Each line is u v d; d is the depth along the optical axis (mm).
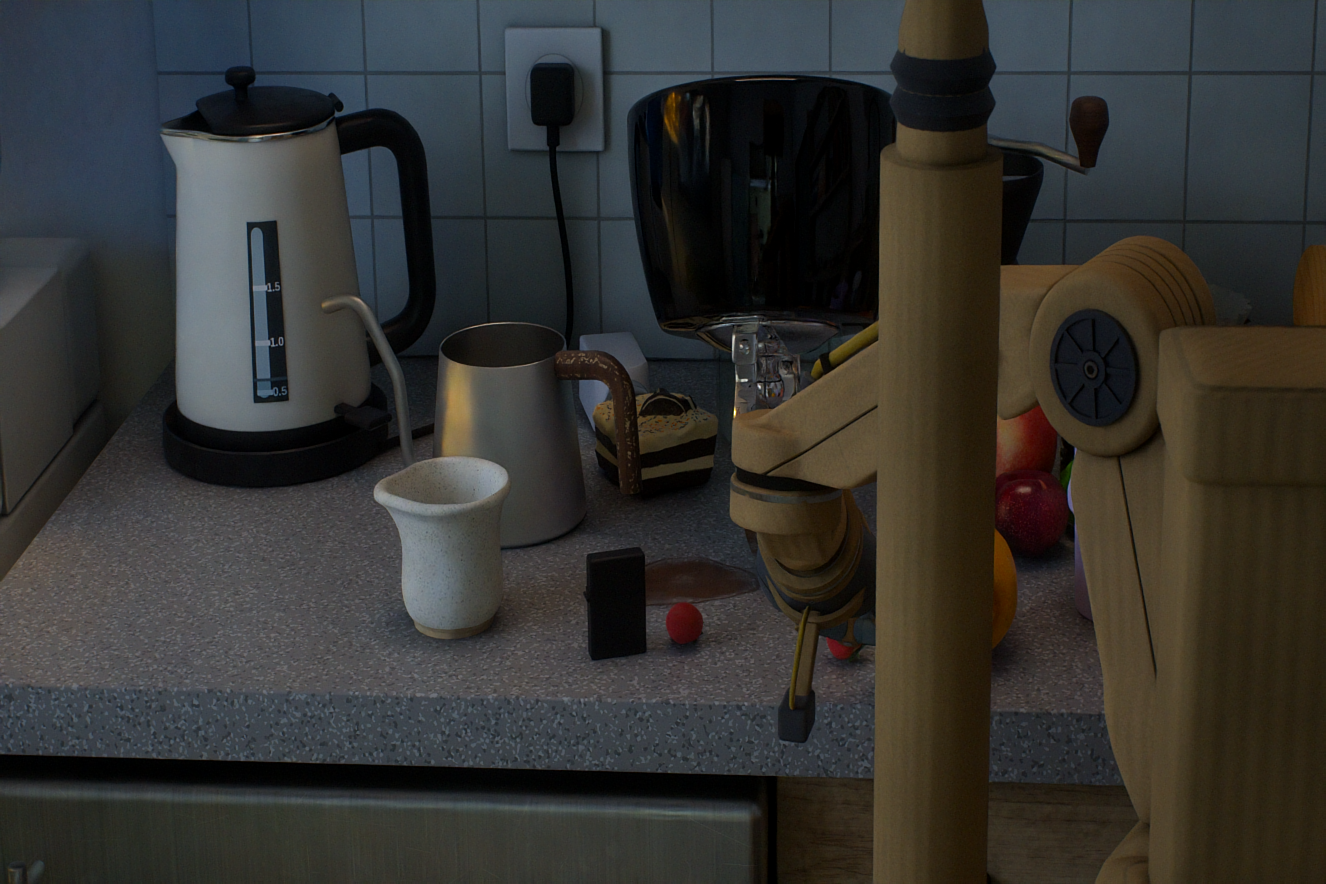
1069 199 2009
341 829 1562
